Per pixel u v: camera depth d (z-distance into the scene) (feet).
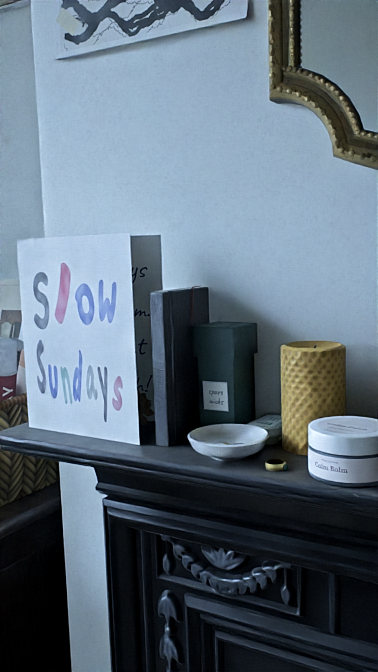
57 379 2.417
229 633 2.517
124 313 2.208
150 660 2.715
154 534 2.643
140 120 2.515
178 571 2.605
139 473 2.142
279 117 2.231
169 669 2.664
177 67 2.406
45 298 2.399
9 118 4.282
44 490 3.434
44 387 2.459
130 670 2.746
